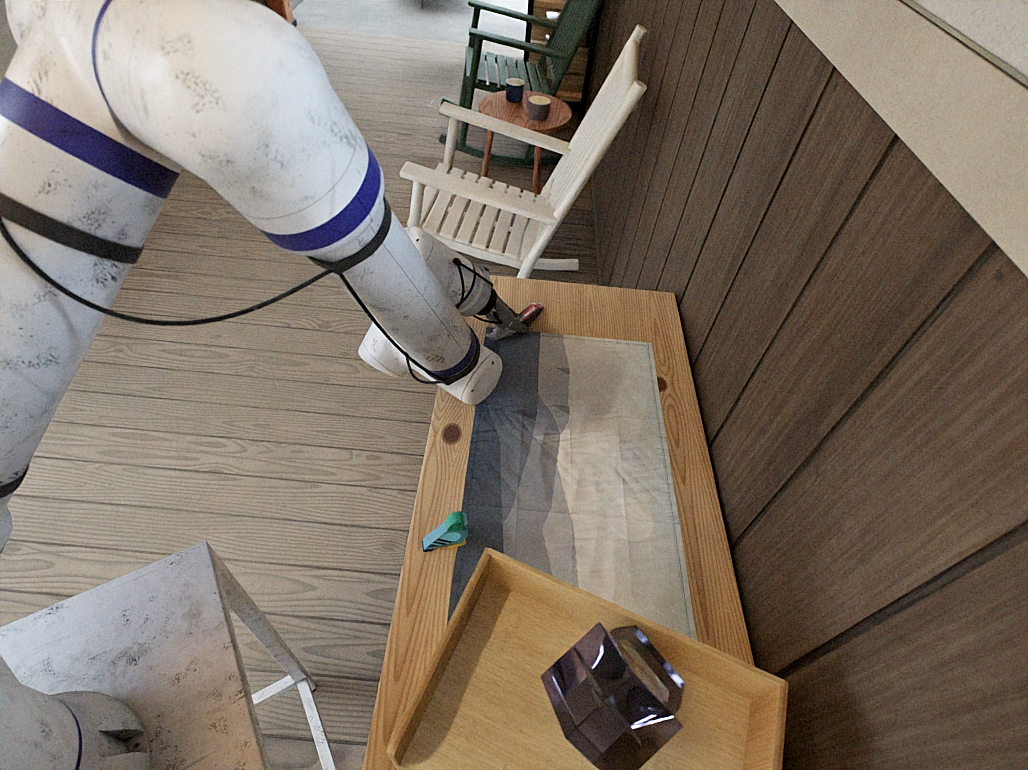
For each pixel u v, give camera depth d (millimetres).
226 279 2416
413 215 1912
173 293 2332
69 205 436
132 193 464
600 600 580
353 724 1353
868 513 583
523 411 1043
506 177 3184
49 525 1629
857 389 620
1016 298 436
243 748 640
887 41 621
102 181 443
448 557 844
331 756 1199
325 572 1596
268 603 1527
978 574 446
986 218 468
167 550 1605
